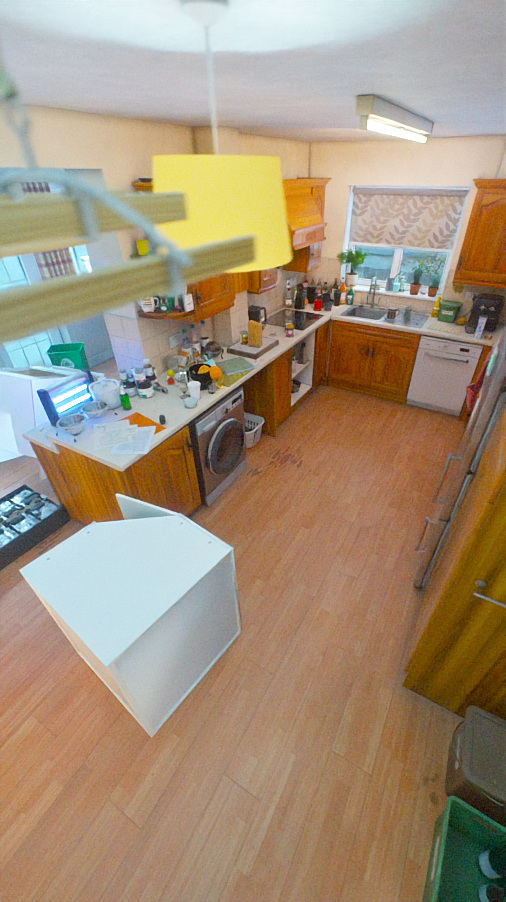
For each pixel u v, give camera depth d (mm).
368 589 2472
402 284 4308
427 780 1697
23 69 1111
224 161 683
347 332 4219
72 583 1604
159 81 1254
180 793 1662
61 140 1894
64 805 1634
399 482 3319
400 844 1538
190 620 1721
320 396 4571
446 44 881
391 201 3930
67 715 1900
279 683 2017
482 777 1424
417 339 3891
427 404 4308
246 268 775
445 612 1529
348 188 3969
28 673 2059
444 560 1816
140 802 1640
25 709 1922
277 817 1601
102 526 1862
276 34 816
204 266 422
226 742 1808
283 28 781
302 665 2091
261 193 734
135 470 2200
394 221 4014
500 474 1099
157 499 2456
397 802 1638
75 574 1640
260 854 1516
